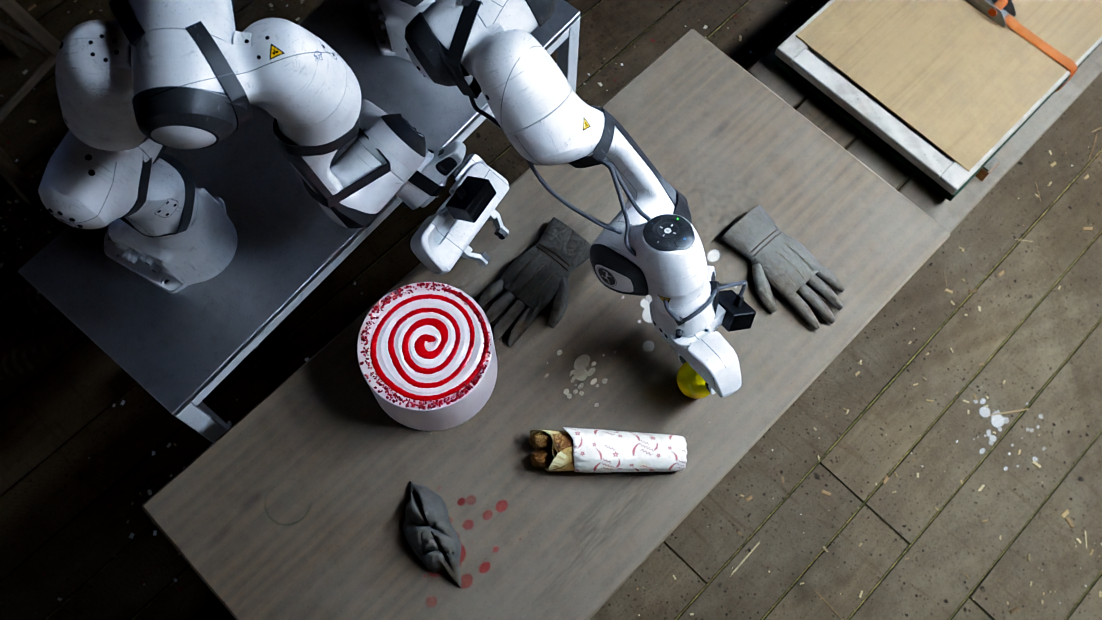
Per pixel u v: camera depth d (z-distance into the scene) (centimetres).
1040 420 233.7
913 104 213.9
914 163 211.5
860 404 234.6
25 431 229.3
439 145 169.9
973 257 249.2
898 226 167.3
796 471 228.4
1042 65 218.1
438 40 125.9
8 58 267.0
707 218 167.3
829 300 159.9
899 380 236.8
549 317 158.8
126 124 112.3
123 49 103.9
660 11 275.7
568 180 169.7
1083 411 234.7
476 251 164.5
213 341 156.2
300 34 106.9
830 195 169.3
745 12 276.0
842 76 217.4
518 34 122.5
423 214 251.5
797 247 162.4
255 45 105.3
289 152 120.7
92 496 224.1
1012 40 220.5
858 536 223.1
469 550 146.5
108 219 128.3
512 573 145.4
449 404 142.0
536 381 156.3
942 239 166.5
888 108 213.7
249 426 153.0
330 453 151.6
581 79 267.1
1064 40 220.7
